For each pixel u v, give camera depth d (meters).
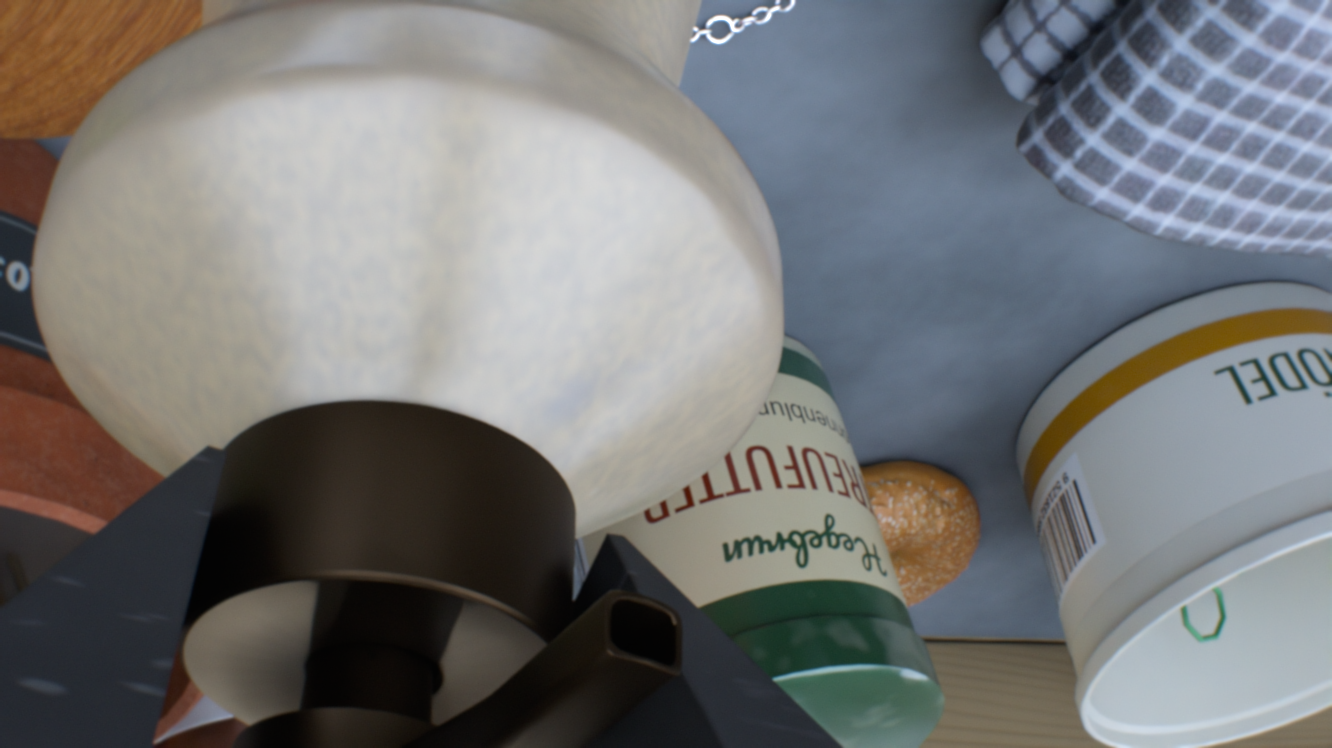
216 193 0.136
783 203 0.528
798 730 0.126
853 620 0.507
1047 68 0.464
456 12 0.138
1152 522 0.583
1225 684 0.687
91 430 0.362
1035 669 0.812
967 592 0.765
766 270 0.152
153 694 0.103
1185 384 0.598
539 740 0.111
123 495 0.360
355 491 0.132
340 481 0.133
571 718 0.109
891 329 0.593
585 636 0.106
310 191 0.135
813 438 0.552
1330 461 0.566
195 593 0.134
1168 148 0.439
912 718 0.532
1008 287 0.590
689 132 0.145
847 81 0.492
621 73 0.142
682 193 0.142
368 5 0.138
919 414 0.640
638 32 0.169
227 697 0.143
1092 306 0.610
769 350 0.158
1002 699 0.791
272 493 0.134
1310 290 0.627
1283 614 0.695
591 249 0.140
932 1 0.474
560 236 0.139
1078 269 0.591
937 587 0.692
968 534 0.671
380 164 0.135
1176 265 0.602
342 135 0.134
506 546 0.135
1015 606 0.788
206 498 0.127
